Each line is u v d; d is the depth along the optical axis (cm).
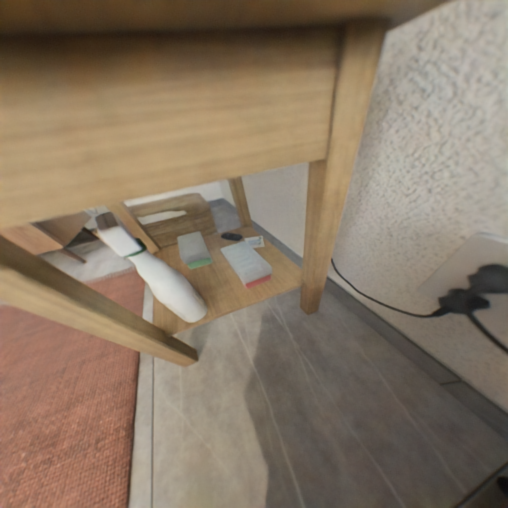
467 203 18.6
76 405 37.0
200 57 10.4
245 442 29.6
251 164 15.6
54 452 31.4
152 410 34.9
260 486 25.7
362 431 28.8
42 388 40.7
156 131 11.8
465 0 13.5
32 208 12.2
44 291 16.0
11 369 45.6
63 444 32.2
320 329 43.8
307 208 24.7
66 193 12.3
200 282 43.1
